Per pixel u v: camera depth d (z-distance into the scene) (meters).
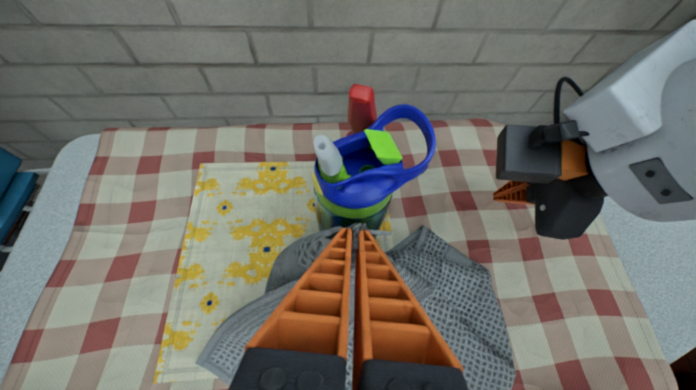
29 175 0.368
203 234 0.342
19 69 0.536
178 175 0.378
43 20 0.462
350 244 0.101
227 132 0.411
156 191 0.366
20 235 0.332
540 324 0.319
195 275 0.320
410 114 0.213
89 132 0.699
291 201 0.369
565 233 0.262
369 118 0.217
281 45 0.532
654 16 0.537
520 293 0.333
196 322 0.298
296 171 0.390
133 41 0.504
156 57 0.535
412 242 0.351
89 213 0.346
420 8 0.491
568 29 0.548
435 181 0.397
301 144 0.412
